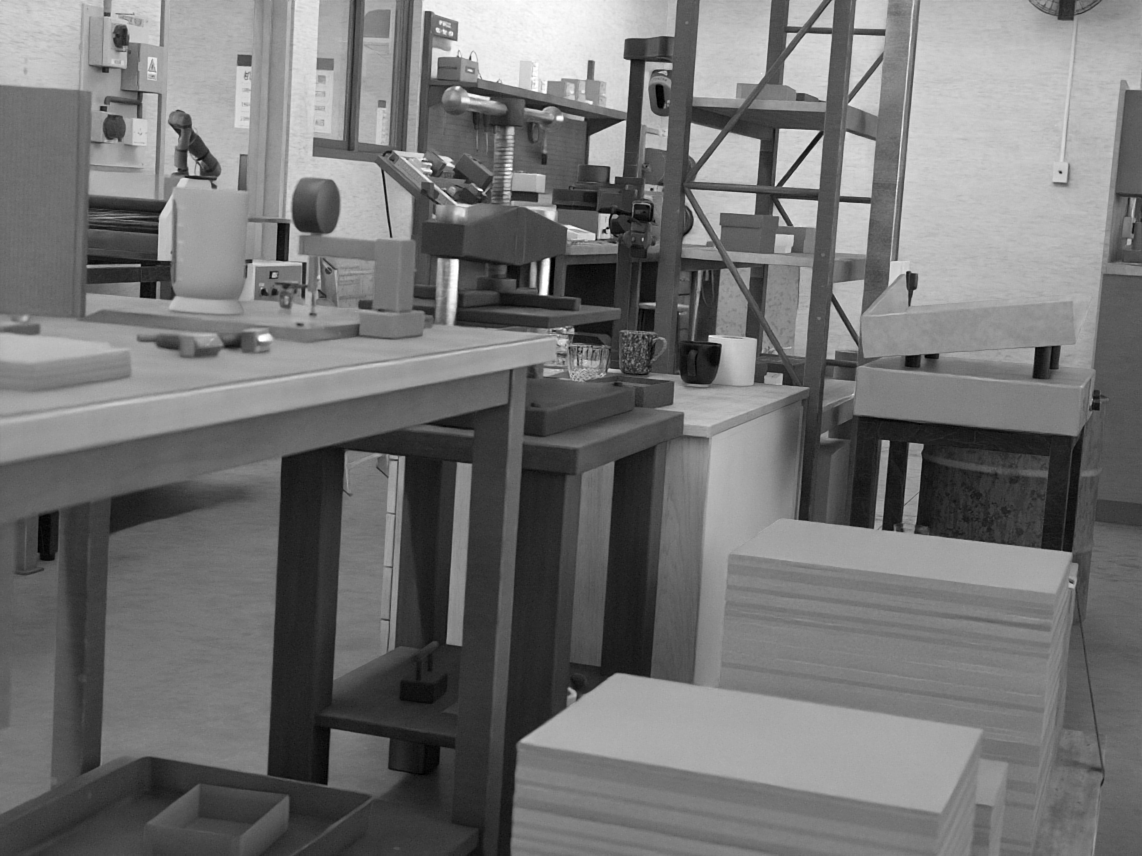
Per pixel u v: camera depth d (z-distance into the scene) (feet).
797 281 31.857
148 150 20.031
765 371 14.452
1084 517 15.348
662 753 5.740
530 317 8.619
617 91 35.703
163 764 7.913
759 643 8.551
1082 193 36.167
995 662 8.219
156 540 16.515
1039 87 36.232
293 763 8.930
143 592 14.436
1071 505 13.313
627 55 15.261
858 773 5.669
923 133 37.022
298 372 5.571
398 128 26.565
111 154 19.293
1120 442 20.980
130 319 6.837
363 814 7.512
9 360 4.672
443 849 7.500
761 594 8.529
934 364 12.771
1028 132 36.379
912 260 37.332
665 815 5.622
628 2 35.799
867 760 5.811
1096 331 20.948
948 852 5.673
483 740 7.735
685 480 10.632
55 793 7.879
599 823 5.704
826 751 5.879
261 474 20.607
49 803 7.280
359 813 7.468
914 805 5.395
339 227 24.682
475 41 28.579
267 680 12.123
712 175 38.472
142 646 12.790
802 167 37.858
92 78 18.833
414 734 8.745
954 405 11.982
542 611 8.442
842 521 16.560
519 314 8.638
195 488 19.399
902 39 13.986
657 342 14.042
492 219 8.808
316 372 5.686
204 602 14.229
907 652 8.342
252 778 7.782
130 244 16.870
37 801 7.767
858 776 5.638
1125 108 20.746
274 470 20.953
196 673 12.184
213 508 18.295
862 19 37.189
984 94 36.575
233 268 7.003
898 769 5.738
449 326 7.888
